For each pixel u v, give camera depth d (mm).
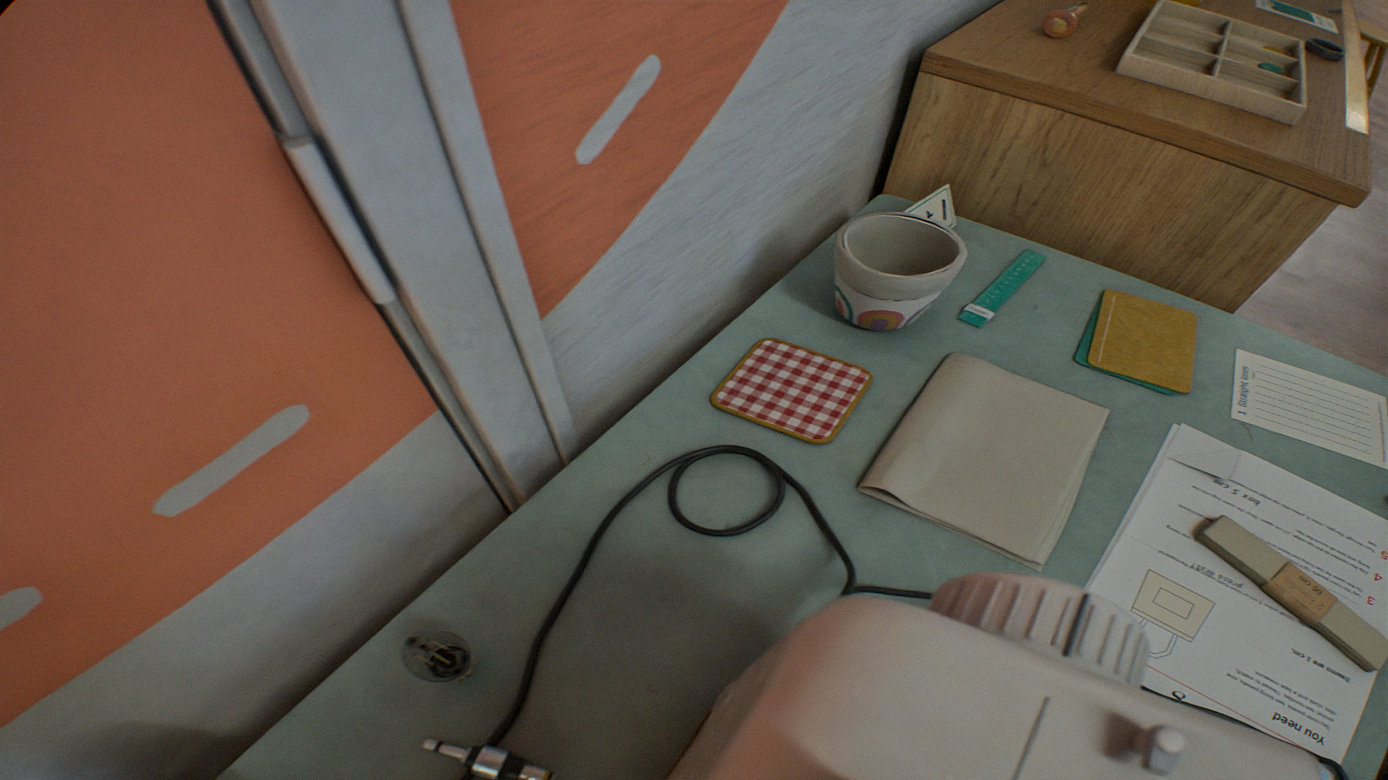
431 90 266
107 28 177
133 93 197
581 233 437
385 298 323
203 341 273
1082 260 698
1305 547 486
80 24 170
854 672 170
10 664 266
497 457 497
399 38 244
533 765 382
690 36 402
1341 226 1968
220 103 222
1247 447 548
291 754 388
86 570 282
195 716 399
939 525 499
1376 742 389
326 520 405
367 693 414
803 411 559
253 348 296
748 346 611
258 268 275
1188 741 155
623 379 614
